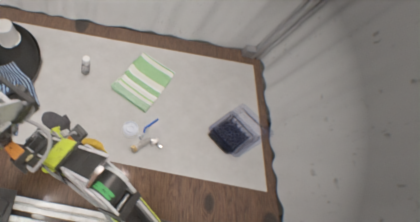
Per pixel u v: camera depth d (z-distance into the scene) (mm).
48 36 957
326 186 611
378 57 559
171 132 821
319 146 653
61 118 804
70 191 728
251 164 790
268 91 883
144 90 869
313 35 742
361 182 537
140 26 974
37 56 902
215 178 766
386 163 502
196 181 760
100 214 668
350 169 568
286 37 851
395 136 490
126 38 975
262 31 892
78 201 717
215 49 976
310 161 666
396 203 480
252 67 949
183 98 876
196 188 751
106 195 371
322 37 713
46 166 530
